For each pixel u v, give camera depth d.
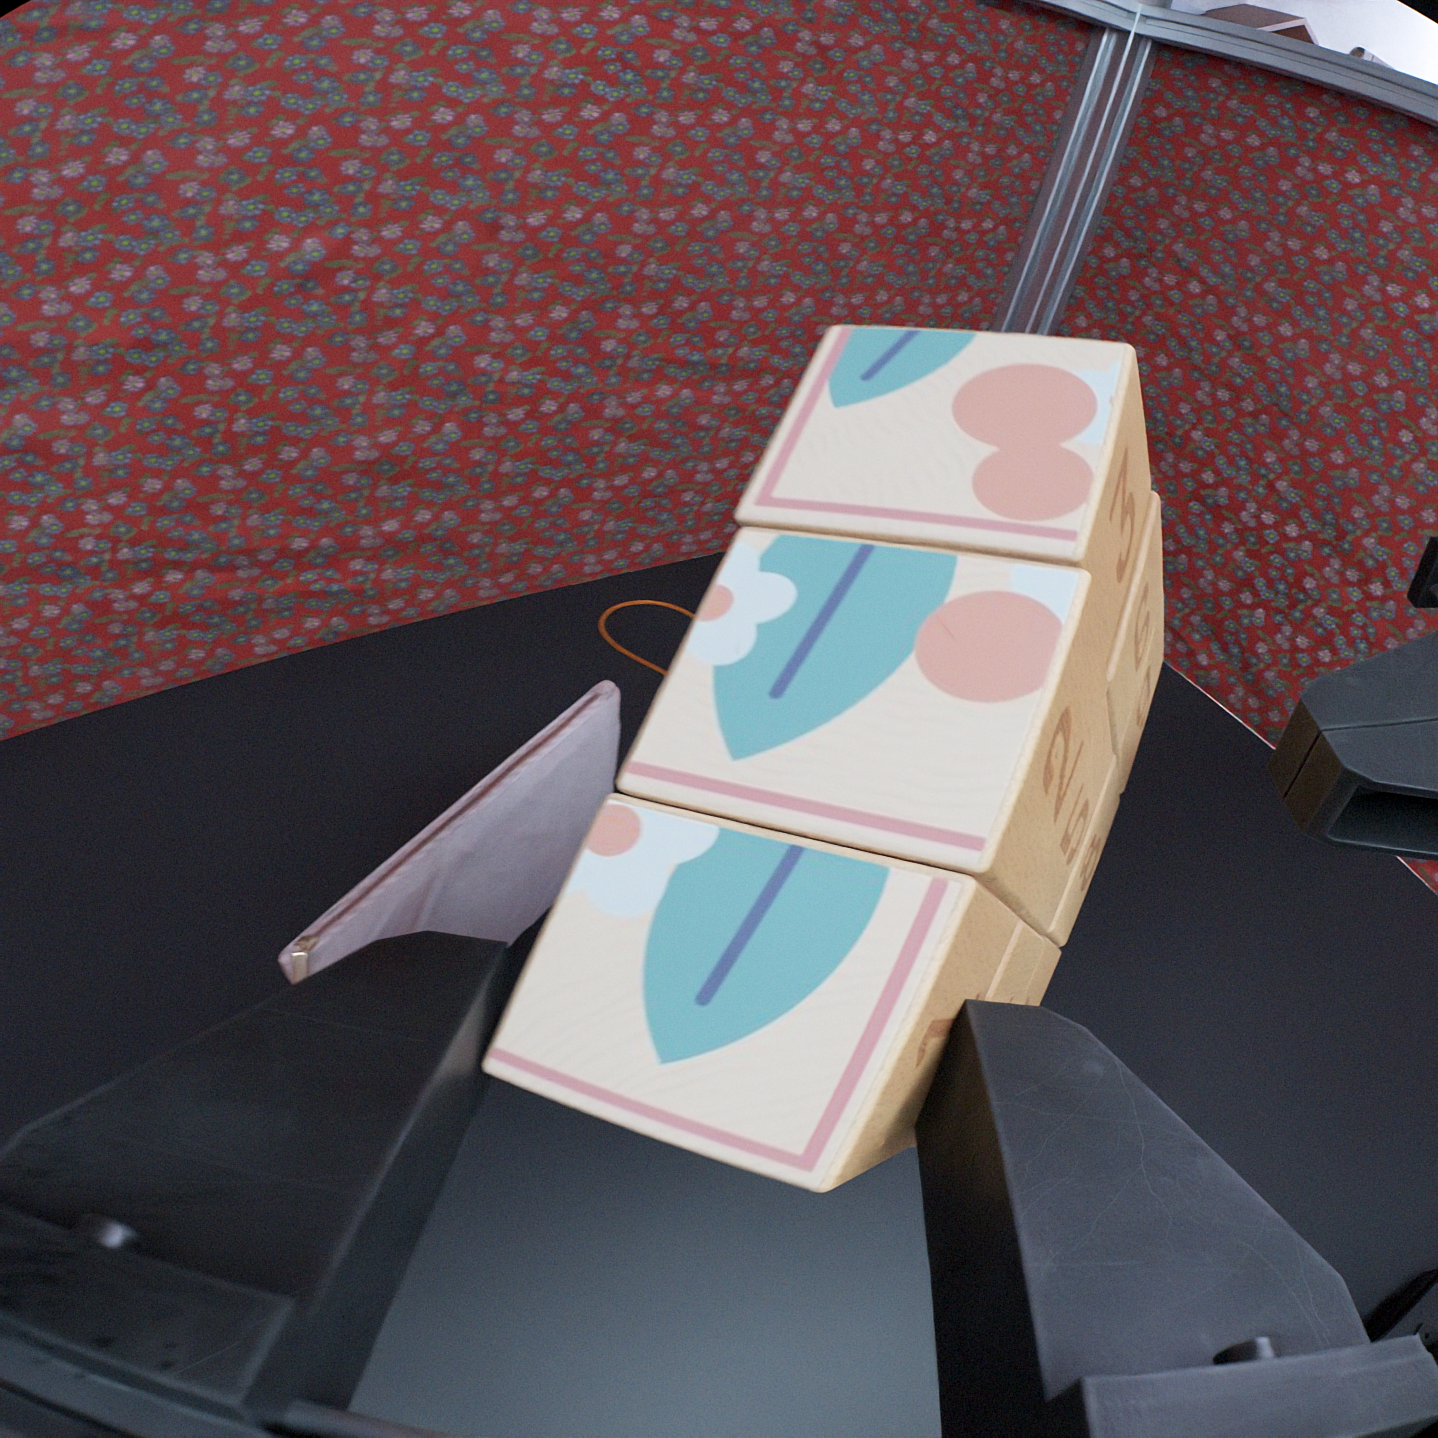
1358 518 0.652
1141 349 0.740
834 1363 0.407
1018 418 0.123
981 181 0.650
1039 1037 0.116
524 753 0.479
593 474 0.750
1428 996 0.624
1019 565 0.116
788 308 0.693
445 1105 0.101
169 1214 0.067
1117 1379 0.054
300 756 0.666
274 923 0.567
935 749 0.112
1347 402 0.610
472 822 0.449
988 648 0.114
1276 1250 0.075
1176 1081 0.559
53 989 0.501
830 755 0.116
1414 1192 0.493
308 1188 0.075
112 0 0.250
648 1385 0.387
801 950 0.109
